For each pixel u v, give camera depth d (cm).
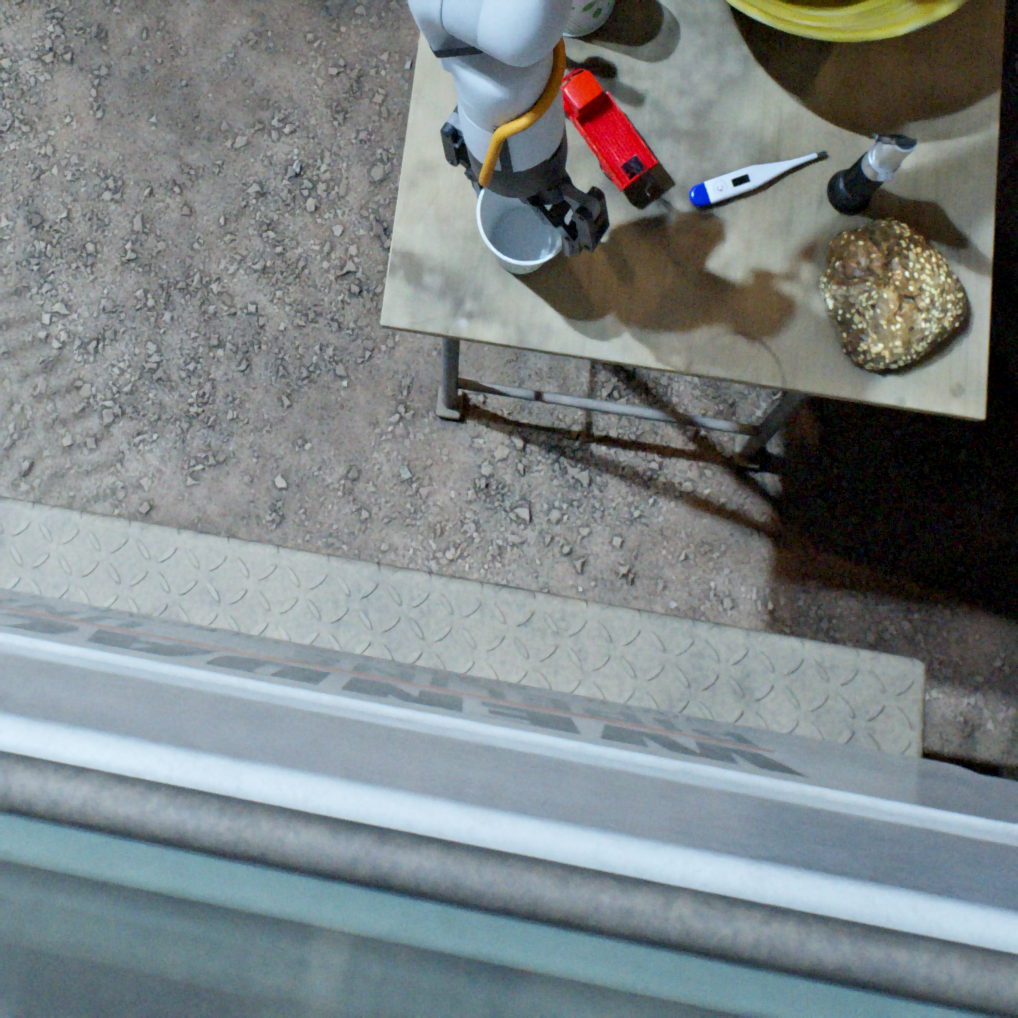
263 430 203.6
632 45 128.2
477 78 92.3
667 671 153.8
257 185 211.7
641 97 127.1
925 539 192.4
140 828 62.6
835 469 195.5
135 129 215.4
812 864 63.9
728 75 126.8
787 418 173.6
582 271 124.1
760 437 184.6
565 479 198.4
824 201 123.6
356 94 213.5
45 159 215.6
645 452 198.2
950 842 78.9
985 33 125.6
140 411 205.8
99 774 63.8
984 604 189.9
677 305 122.7
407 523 198.9
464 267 125.1
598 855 62.3
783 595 192.4
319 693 92.6
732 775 89.2
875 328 117.9
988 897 63.3
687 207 124.5
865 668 152.1
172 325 208.2
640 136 126.3
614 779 80.5
